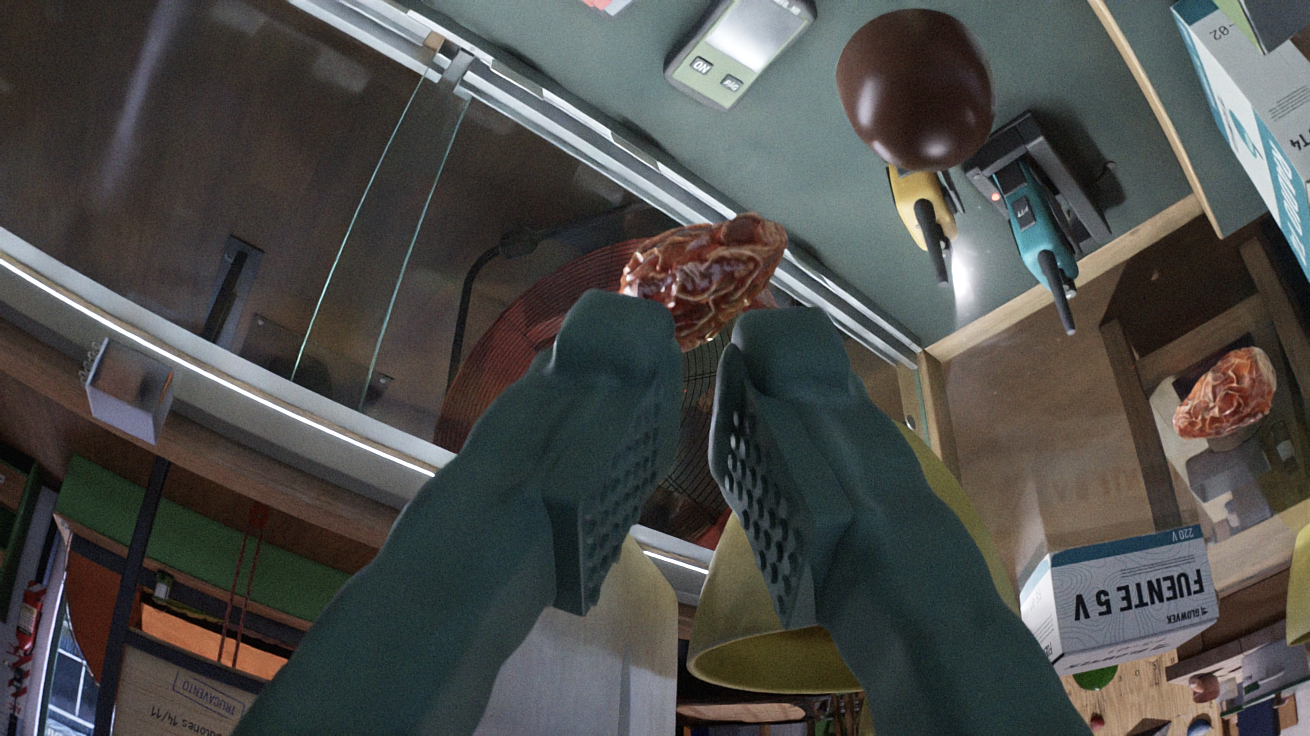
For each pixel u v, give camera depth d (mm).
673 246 150
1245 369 176
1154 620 287
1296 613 305
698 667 209
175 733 1082
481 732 199
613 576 240
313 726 56
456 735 69
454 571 76
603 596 234
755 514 103
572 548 87
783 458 93
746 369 107
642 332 104
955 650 70
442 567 76
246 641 3489
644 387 104
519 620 83
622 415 98
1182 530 307
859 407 106
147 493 1198
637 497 107
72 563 2450
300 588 3160
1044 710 63
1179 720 2532
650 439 107
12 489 2526
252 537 3091
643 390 103
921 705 67
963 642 71
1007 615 74
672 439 116
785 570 92
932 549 82
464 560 77
